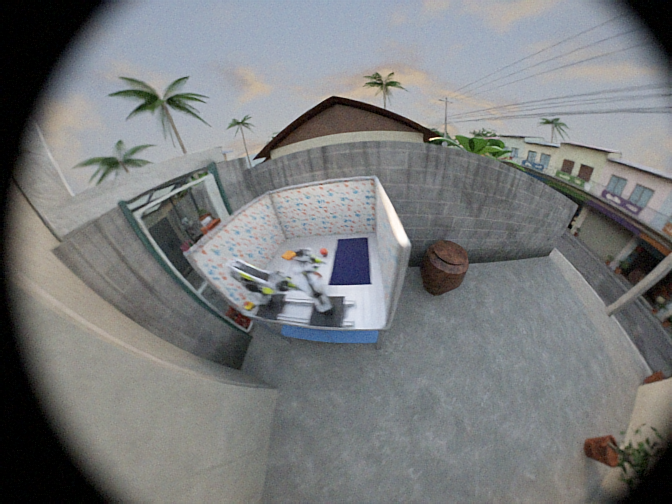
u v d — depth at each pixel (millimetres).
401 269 408
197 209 1421
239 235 868
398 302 1808
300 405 781
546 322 883
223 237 700
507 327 1155
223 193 1015
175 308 429
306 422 634
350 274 1115
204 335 654
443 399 760
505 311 1350
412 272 2219
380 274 1102
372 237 1547
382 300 914
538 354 634
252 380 788
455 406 657
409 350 1281
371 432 590
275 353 1227
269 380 939
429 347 1269
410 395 875
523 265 1956
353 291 987
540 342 733
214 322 829
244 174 1291
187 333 475
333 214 1444
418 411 718
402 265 396
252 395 546
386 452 397
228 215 1159
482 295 1673
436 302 1734
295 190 1248
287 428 532
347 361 1231
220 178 929
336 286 1032
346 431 599
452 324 1438
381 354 1280
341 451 411
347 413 762
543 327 860
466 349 1137
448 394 789
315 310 821
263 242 1192
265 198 1188
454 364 1039
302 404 794
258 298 705
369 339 1243
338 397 902
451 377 931
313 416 702
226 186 1044
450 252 1473
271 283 593
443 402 733
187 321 516
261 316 748
